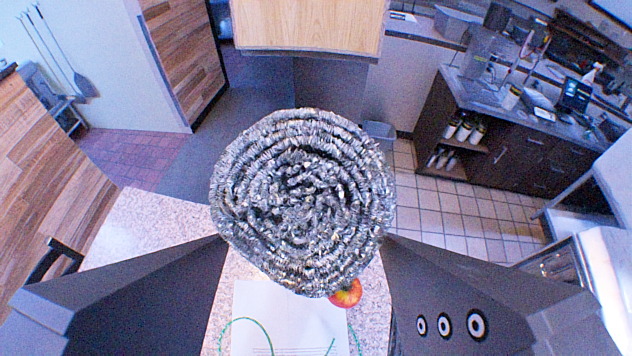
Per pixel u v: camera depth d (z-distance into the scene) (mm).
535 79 1232
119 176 1935
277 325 354
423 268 67
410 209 1679
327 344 333
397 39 1396
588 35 1964
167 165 1999
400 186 1811
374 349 324
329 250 96
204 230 465
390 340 498
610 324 326
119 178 1919
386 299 376
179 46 1709
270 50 1051
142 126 2303
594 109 1142
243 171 98
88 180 1111
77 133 2469
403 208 1686
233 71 3086
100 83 1803
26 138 669
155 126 2264
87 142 2314
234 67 3171
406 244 87
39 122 727
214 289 96
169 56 1628
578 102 975
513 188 1608
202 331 78
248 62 3255
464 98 1154
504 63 1183
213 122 2357
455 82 1242
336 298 335
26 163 687
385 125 1824
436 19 1340
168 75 1682
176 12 1521
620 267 386
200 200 1760
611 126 967
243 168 94
